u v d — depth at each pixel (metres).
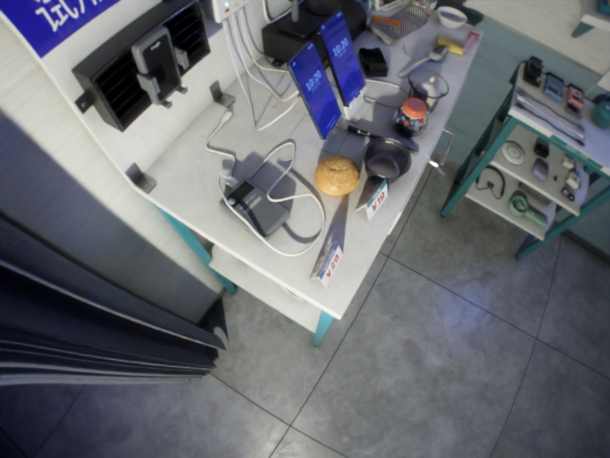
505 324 1.263
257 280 0.941
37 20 0.269
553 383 1.135
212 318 1.276
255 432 1.088
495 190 1.261
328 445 1.071
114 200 0.549
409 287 1.340
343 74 0.549
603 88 0.836
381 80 0.672
